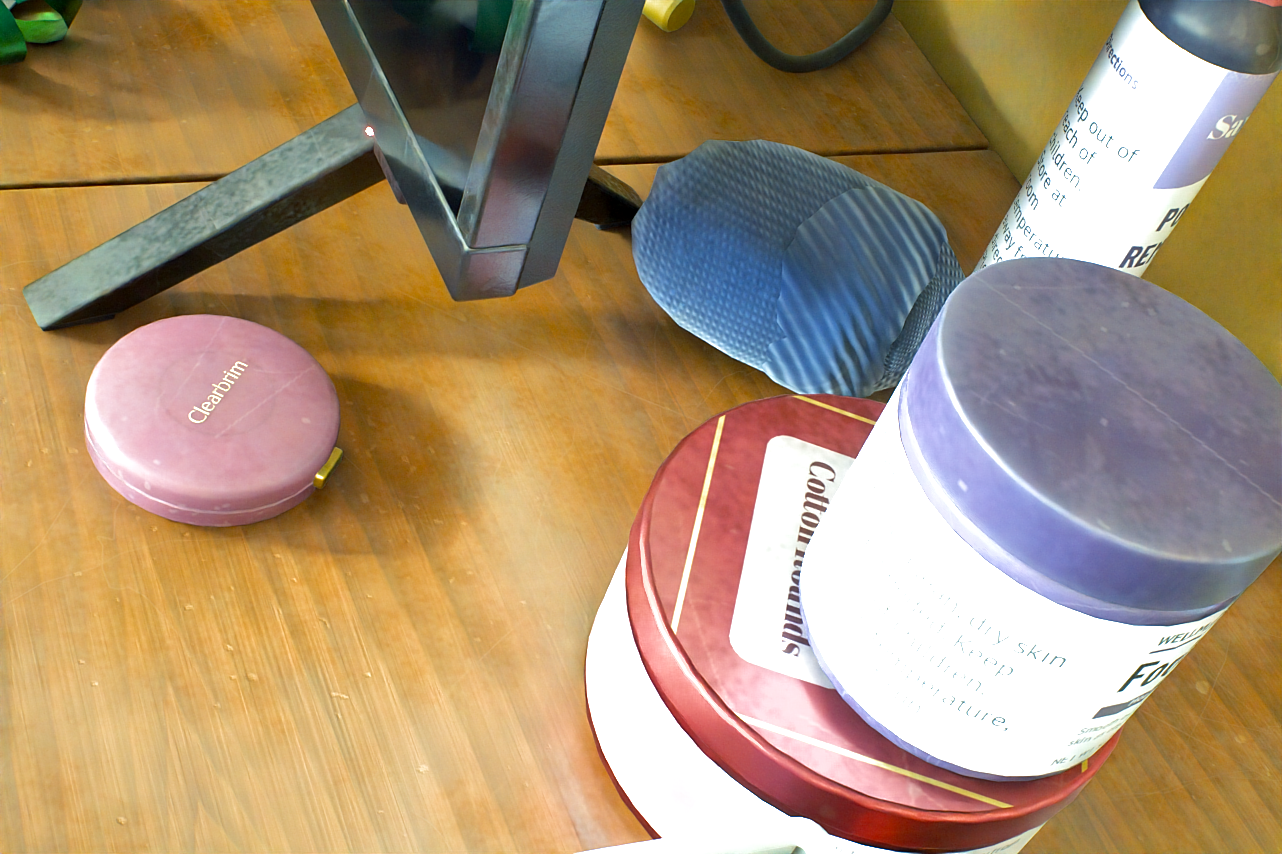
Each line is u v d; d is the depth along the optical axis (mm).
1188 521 305
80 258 448
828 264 470
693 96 601
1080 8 615
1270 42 412
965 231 593
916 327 481
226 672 390
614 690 390
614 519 455
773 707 355
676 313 498
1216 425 326
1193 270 580
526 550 439
